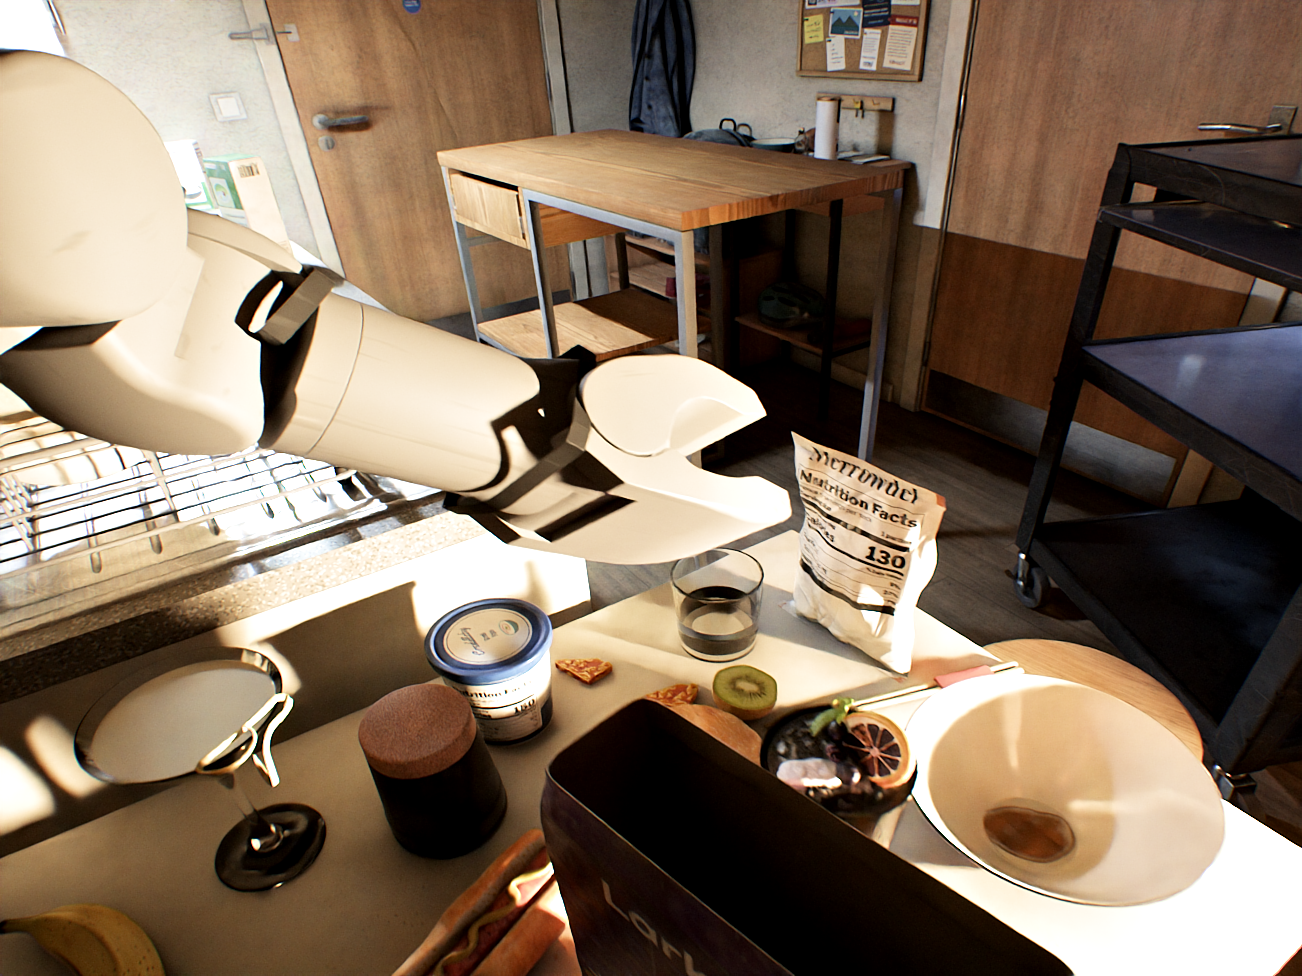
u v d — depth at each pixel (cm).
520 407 29.4
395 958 51.8
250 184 131.0
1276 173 107.0
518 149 200.5
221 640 63.6
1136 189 182.3
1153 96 171.8
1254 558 161.6
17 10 171.7
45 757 60.5
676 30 283.1
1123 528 173.1
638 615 80.2
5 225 16.3
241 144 248.5
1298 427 118.4
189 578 62.4
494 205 187.8
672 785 38.5
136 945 50.4
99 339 20.5
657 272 333.2
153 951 50.5
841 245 263.6
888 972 33.0
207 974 51.4
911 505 61.7
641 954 32.8
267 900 55.7
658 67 282.5
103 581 62.5
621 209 144.5
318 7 241.5
